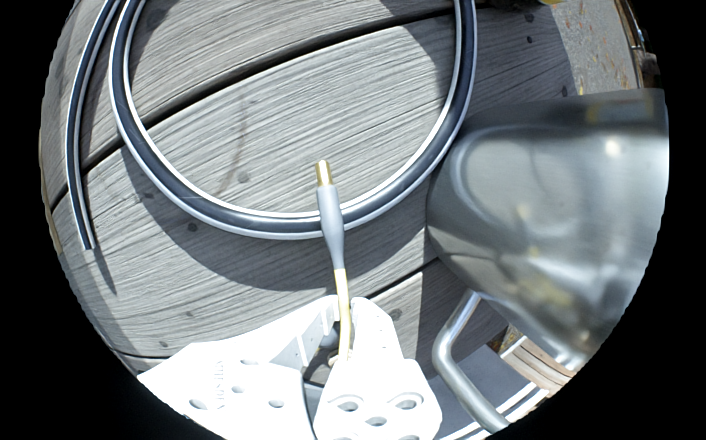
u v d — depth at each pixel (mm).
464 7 136
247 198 129
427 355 172
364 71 141
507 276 83
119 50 91
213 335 126
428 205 151
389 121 146
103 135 102
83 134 96
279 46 128
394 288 158
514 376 766
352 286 148
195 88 118
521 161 91
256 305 133
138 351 105
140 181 112
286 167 134
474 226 107
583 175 60
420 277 161
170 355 115
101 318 93
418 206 155
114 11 90
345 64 138
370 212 132
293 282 138
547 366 988
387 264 153
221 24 118
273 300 136
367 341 66
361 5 137
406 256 156
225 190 126
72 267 85
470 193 114
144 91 109
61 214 86
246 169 128
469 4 135
